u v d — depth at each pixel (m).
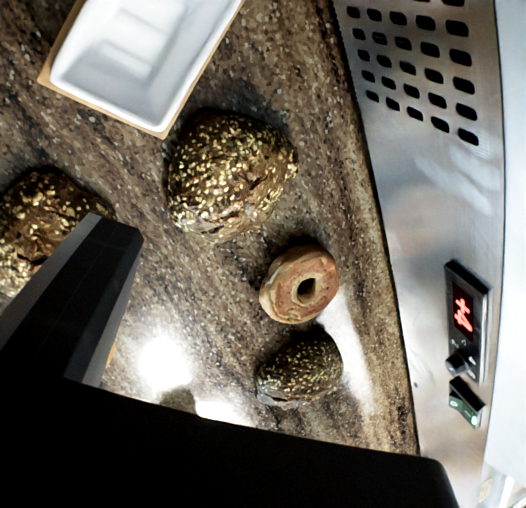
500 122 0.195
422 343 0.435
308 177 0.425
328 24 0.358
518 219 0.216
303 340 0.519
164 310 0.434
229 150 0.343
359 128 0.421
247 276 0.454
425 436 0.588
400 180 0.318
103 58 0.284
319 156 0.419
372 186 0.461
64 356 0.051
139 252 0.091
